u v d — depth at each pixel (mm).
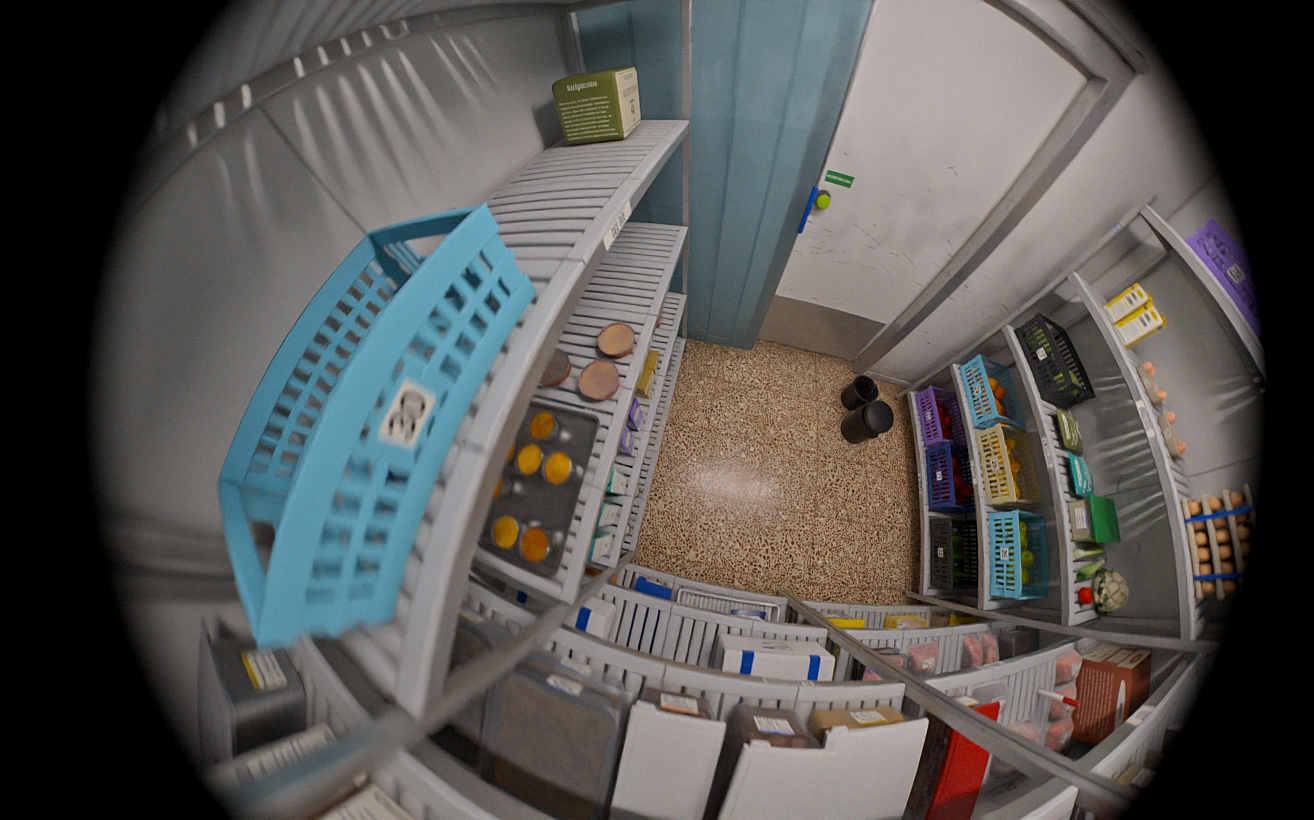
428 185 328
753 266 1251
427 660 137
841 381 1761
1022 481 777
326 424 99
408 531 169
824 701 368
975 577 945
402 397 155
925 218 785
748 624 752
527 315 276
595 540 710
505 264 230
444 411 200
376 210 255
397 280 283
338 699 94
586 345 752
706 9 387
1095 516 318
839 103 529
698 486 1506
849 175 782
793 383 1765
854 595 1197
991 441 863
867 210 875
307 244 169
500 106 390
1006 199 514
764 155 768
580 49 507
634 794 244
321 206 169
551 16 352
